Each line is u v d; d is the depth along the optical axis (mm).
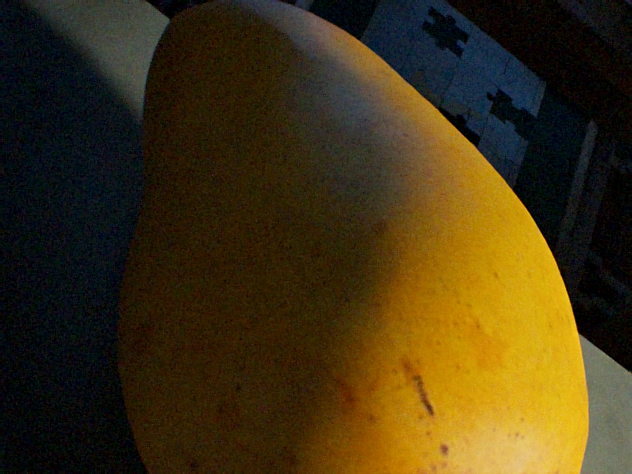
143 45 333
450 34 1797
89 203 297
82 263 287
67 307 279
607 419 355
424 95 1689
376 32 1704
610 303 1937
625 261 2012
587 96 1358
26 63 308
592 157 1840
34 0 320
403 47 1719
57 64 314
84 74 317
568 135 1824
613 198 2082
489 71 1796
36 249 282
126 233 298
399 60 1699
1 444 253
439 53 1755
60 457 259
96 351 277
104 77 320
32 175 292
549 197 1725
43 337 272
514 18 1332
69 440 262
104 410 271
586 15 1272
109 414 271
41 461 256
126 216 301
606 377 364
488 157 1694
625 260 2013
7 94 300
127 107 319
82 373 272
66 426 264
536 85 1841
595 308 1912
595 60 1279
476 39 1820
